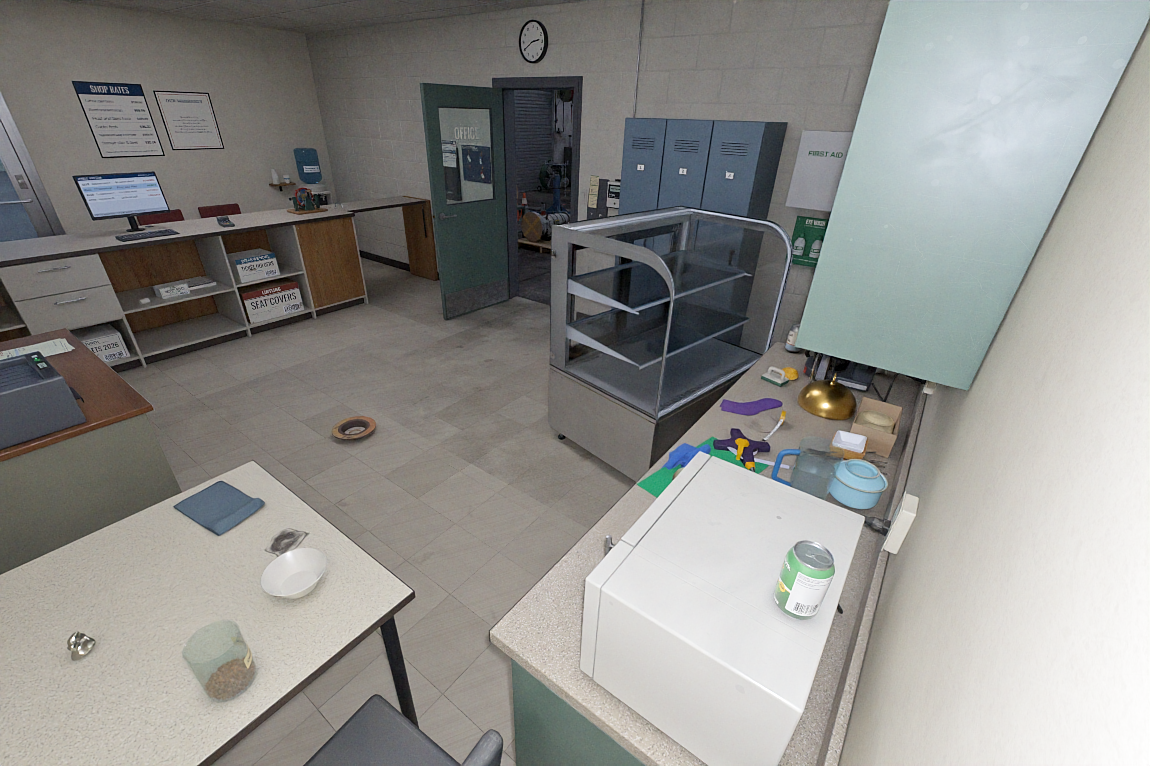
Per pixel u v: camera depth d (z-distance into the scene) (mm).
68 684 1074
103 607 1239
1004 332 807
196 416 3346
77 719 1014
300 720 1708
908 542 933
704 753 801
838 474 1365
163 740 984
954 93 771
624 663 841
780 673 683
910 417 1807
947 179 814
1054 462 391
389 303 5377
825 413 1779
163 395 3575
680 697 782
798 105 3236
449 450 3084
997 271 820
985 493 549
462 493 2740
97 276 3532
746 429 1710
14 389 1750
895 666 649
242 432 3197
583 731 940
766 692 664
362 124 5908
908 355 944
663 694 807
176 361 4049
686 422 2705
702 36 3415
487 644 1968
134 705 1040
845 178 898
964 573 510
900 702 558
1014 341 707
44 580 1304
